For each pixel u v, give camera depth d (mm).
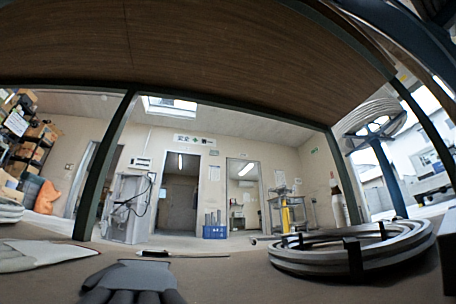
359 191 2553
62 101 2646
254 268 228
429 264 70
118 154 4804
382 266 99
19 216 175
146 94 559
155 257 274
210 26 380
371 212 4643
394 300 55
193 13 341
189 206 6114
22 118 1411
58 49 341
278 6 318
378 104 645
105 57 426
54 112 2926
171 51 448
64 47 343
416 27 201
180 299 97
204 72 535
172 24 365
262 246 1642
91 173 346
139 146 3406
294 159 4639
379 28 331
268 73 535
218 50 455
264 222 3380
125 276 118
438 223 171
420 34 197
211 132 4166
